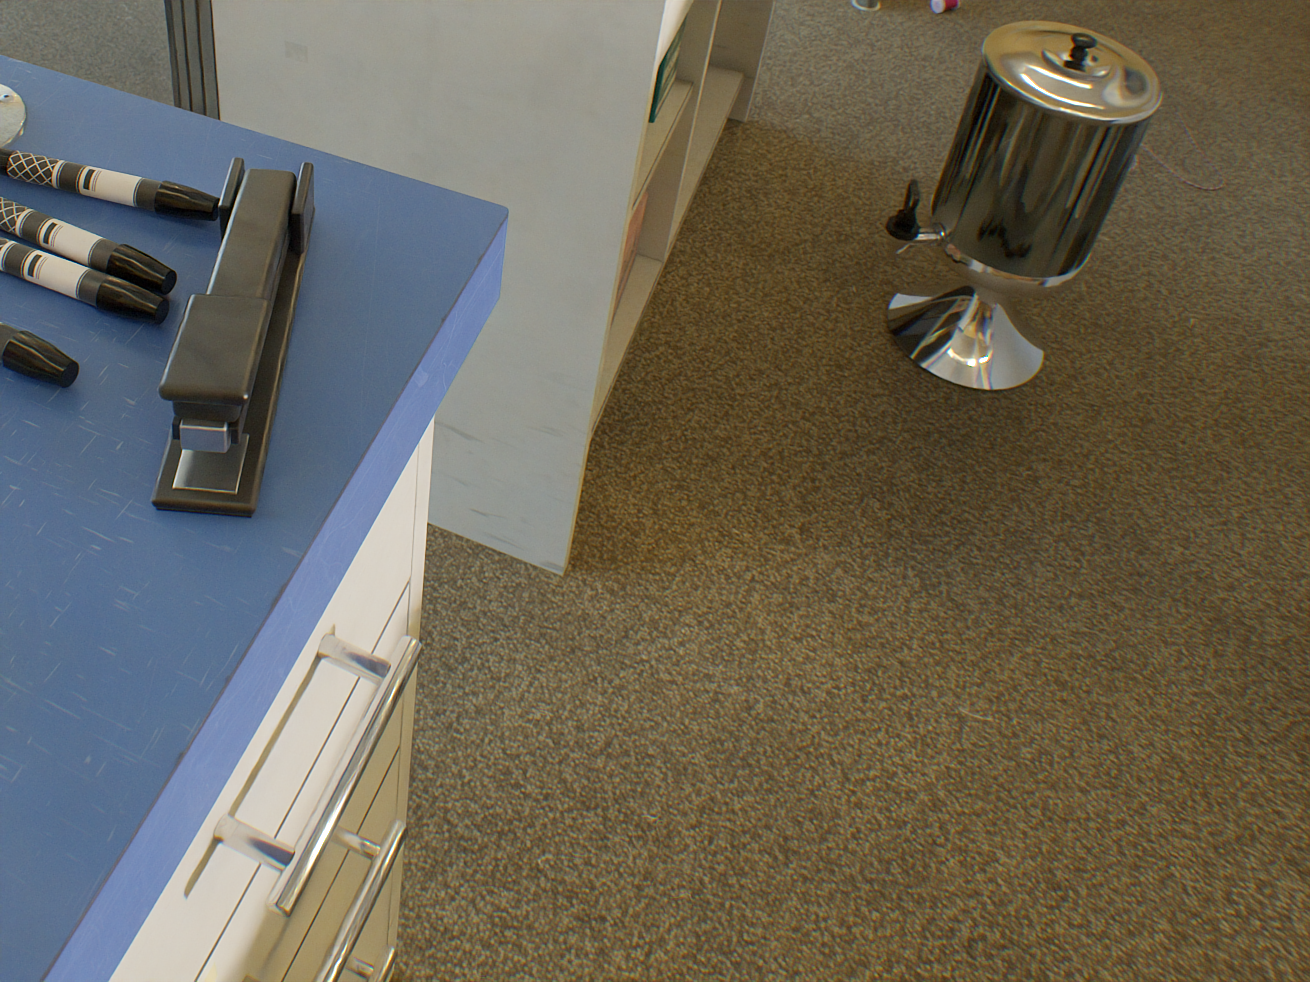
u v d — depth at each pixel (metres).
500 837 1.270
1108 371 1.792
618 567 1.529
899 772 1.321
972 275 1.671
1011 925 1.186
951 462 1.661
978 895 1.210
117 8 2.551
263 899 0.634
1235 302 1.907
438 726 1.366
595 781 1.318
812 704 1.388
